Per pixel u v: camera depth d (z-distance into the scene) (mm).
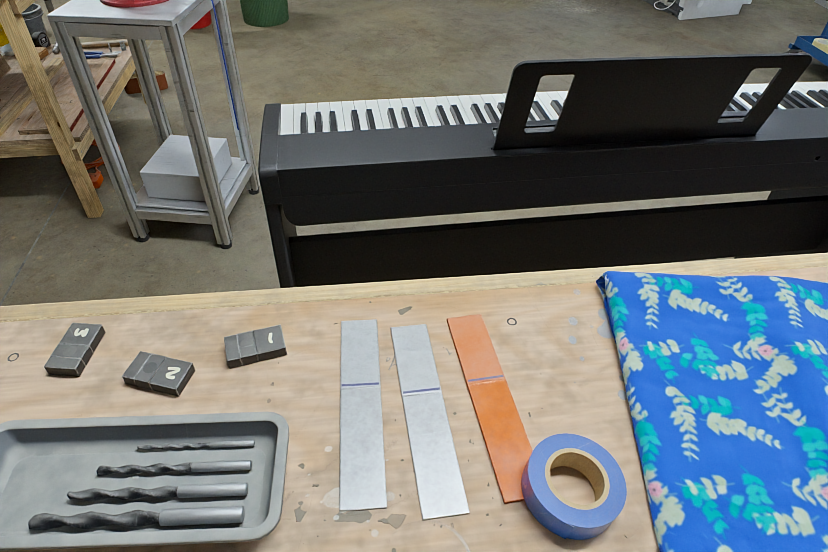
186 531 316
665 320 460
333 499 355
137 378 407
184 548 330
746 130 998
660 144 976
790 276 519
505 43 3292
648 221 1177
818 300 473
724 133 996
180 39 1426
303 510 349
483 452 381
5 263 1813
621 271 519
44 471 359
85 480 356
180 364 417
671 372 423
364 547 334
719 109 941
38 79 1642
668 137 985
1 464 357
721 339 447
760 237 1267
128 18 1376
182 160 1828
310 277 1138
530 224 1131
